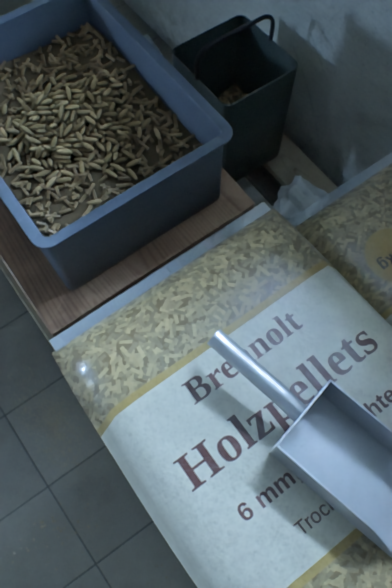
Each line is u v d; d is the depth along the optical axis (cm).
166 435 60.2
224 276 67.8
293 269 68.1
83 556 115.5
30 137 82.1
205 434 60.2
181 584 113.5
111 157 83.2
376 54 102.4
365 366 63.3
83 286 85.9
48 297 85.2
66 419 126.9
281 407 56.5
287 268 68.2
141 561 115.2
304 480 57.1
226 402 61.6
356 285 80.4
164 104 88.6
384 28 97.1
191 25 153.9
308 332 64.9
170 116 87.0
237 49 125.9
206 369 63.1
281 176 136.4
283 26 120.6
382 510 57.0
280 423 60.7
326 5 105.7
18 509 119.1
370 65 105.4
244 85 134.1
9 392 129.3
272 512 57.1
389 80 103.6
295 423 55.1
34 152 83.0
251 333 64.8
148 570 114.5
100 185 81.4
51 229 77.5
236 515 57.0
